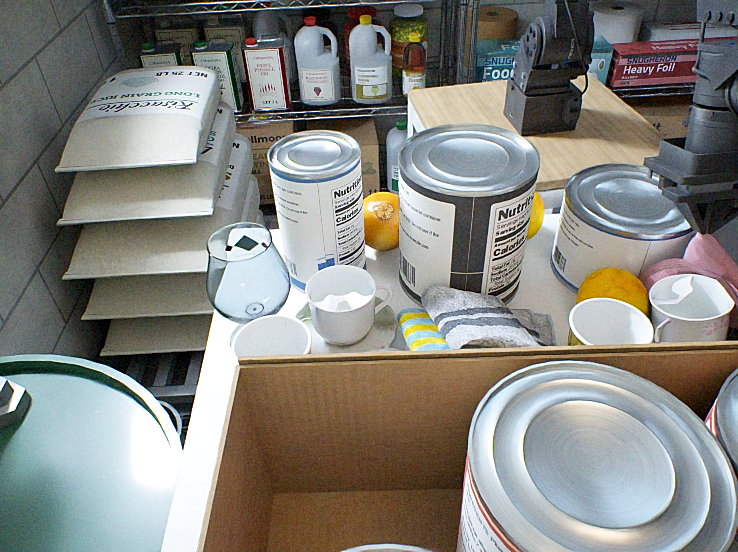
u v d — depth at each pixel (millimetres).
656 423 384
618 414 390
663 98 2468
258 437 487
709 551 321
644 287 651
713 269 616
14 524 687
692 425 382
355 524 520
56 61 1700
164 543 518
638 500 344
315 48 2122
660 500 344
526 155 662
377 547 325
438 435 488
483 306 659
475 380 443
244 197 1853
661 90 2529
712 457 364
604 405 395
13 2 1498
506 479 358
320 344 683
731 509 338
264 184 2451
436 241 656
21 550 663
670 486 350
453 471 524
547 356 429
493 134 701
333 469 520
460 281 682
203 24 2336
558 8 849
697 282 643
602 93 1099
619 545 325
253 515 459
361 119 2538
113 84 1701
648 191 719
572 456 368
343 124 2508
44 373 863
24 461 751
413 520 521
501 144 684
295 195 662
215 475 365
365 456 507
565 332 692
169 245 1597
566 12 852
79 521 687
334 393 452
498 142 688
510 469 363
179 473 570
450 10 2447
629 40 2319
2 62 1436
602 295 642
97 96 1656
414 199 646
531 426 385
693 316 666
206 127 1610
